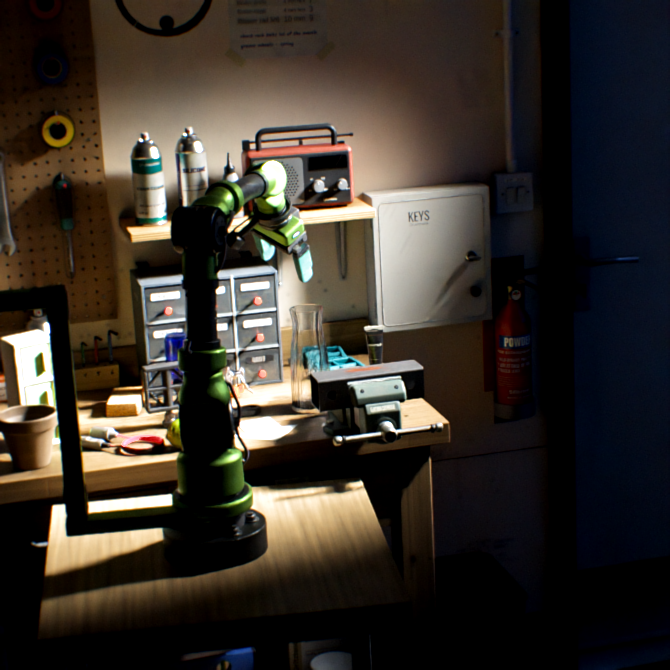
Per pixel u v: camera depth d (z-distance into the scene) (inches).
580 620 160.53
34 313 133.58
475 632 136.93
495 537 151.08
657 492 159.33
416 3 136.72
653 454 158.17
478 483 149.23
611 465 157.24
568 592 153.81
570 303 146.75
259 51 134.16
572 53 145.90
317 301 140.86
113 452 118.86
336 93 136.80
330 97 136.75
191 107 133.87
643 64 147.96
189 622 94.25
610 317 153.33
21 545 116.71
